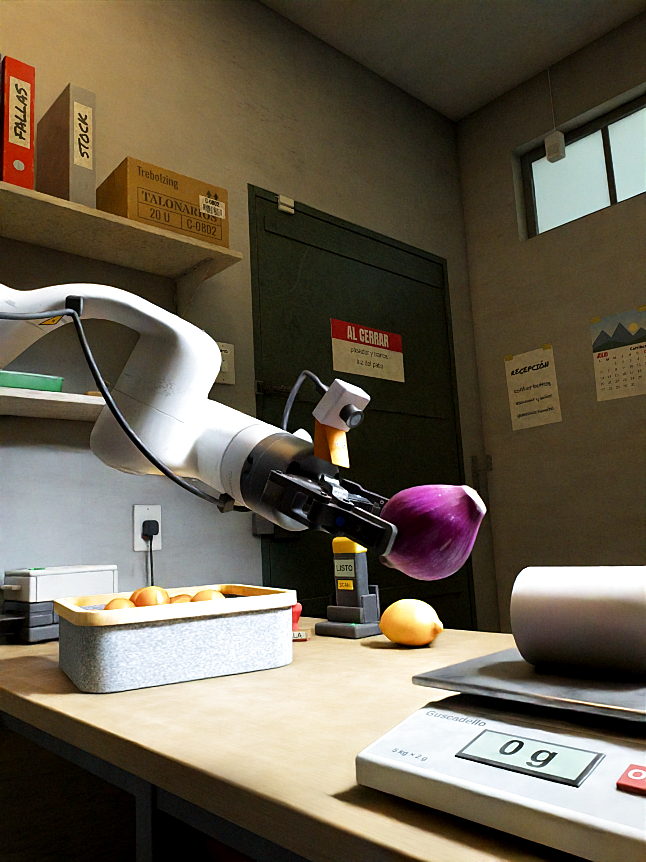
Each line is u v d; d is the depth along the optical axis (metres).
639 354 2.316
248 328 2.011
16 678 0.955
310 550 2.053
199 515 1.803
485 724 0.473
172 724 0.672
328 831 0.425
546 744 0.426
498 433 2.714
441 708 0.512
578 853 0.349
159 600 0.945
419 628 1.013
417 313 2.591
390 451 2.369
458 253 2.838
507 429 2.684
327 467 0.562
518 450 2.642
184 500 1.779
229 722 0.668
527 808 0.373
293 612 1.158
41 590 1.296
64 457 1.579
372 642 1.104
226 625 0.903
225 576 1.830
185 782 0.551
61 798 1.025
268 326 2.070
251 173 2.109
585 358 2.460
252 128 2.140
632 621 0.475
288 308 2.138
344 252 2.348
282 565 1.973
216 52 2.084
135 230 1.558
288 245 2.178
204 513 1.814
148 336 0.571
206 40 2.064
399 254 2.569
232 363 1.936
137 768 0.611
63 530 1.553
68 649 0.940
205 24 2.070
